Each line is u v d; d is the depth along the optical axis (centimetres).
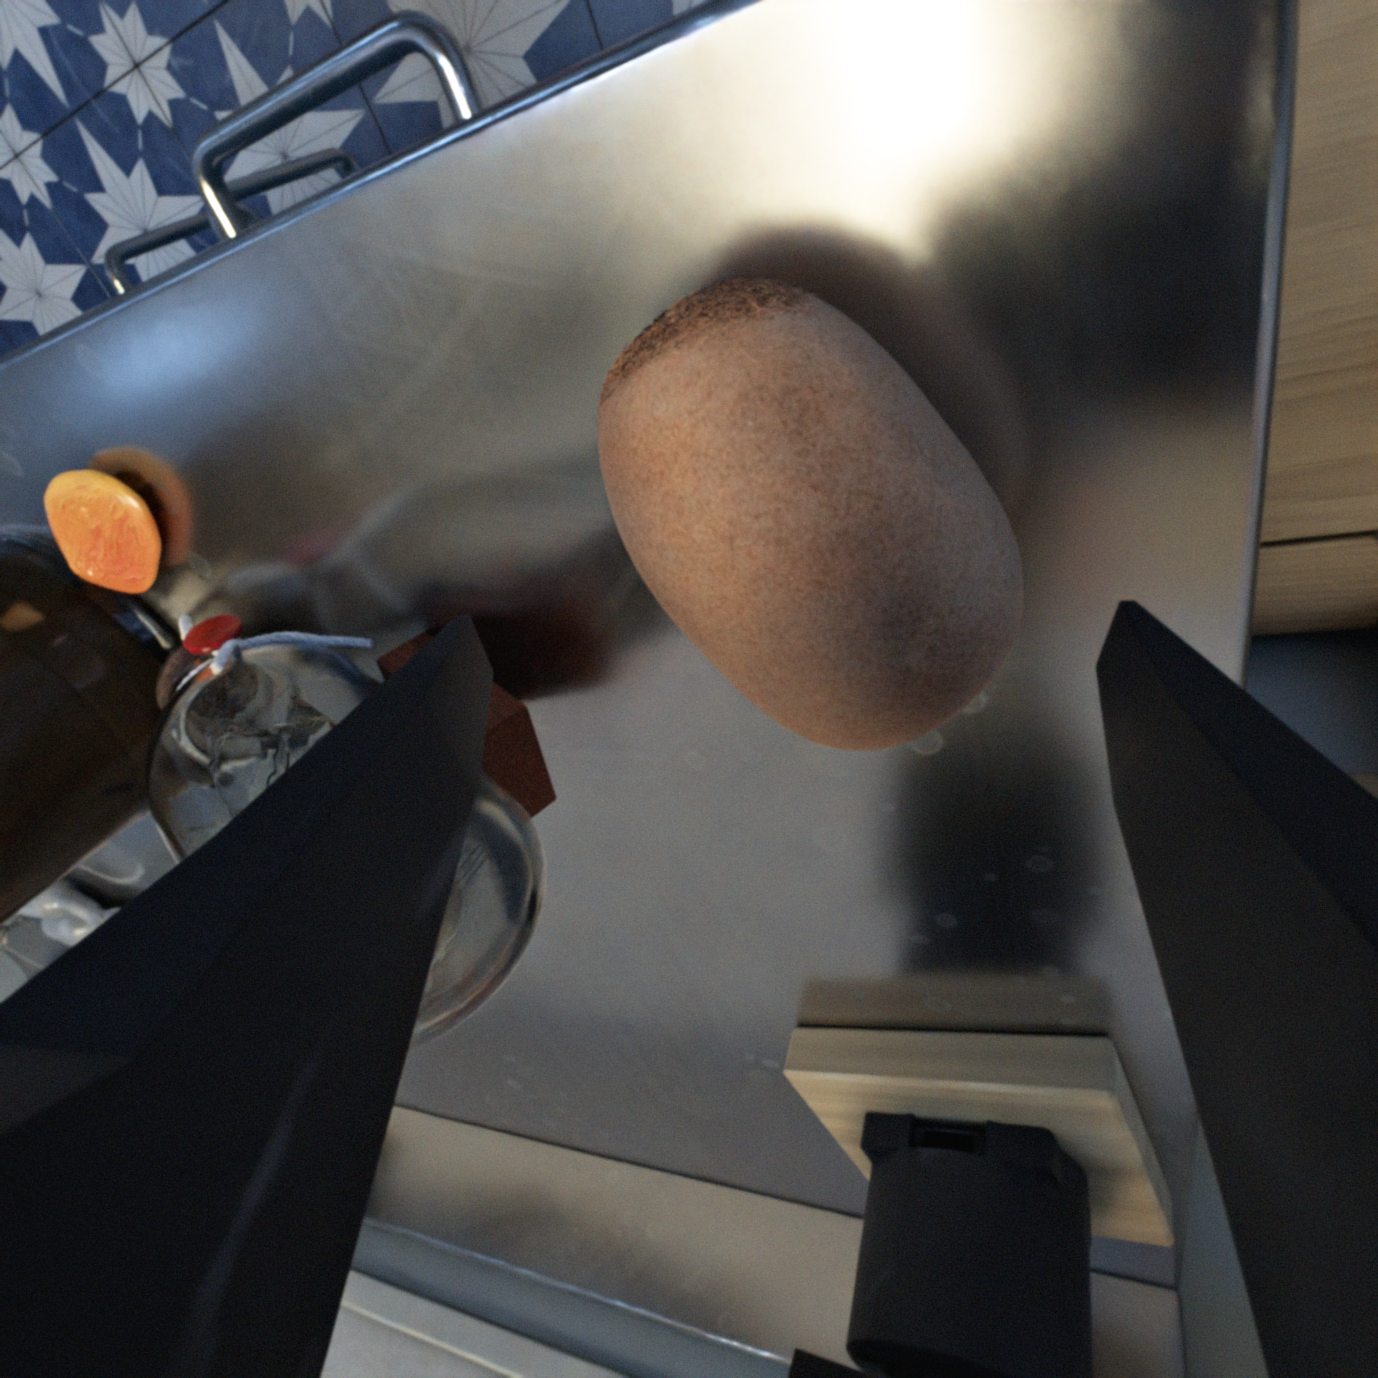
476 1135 45.4
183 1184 6.1
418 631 19.4
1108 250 10.2
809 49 9.8
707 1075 30.9
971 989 21.7
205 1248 6.4
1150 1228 23.9
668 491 9.9
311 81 24.2
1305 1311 6.3
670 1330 36.8
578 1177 41.5
